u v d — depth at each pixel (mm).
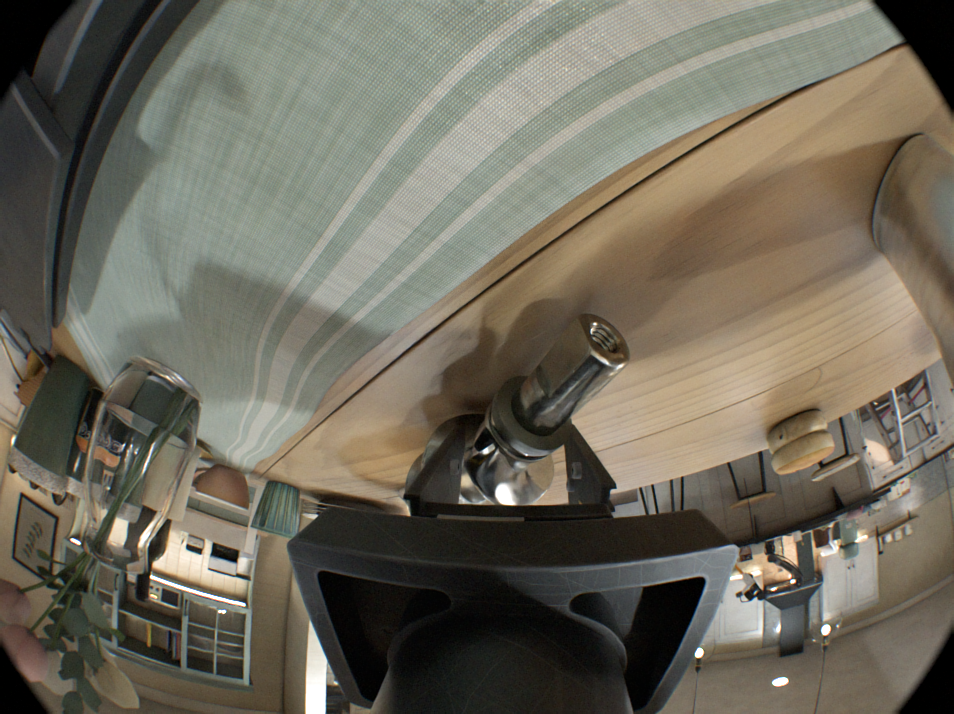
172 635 1076
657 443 246
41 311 52
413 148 72
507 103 61
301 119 62
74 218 56
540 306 124
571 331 106
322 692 1314
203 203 79
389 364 167
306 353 155
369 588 74
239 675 1255
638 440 240
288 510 498
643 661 66
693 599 52
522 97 60
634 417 204
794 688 935
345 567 58
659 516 66
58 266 66
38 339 69
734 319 117
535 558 56
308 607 62
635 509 4467
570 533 64
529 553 58
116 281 103
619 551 55
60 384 172
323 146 70
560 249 100
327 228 94
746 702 1162
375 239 98
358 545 60
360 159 75
